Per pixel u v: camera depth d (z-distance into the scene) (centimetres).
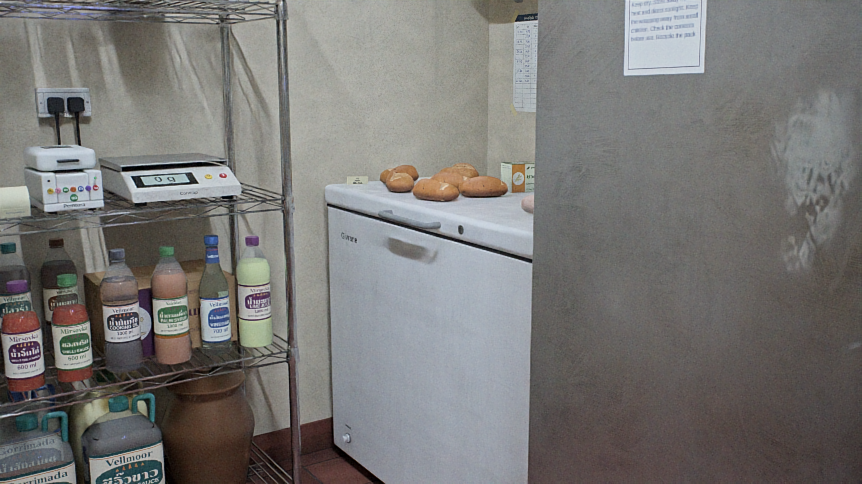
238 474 214.3
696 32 117.8
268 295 209.0
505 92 273.8
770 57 108.7
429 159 272.8
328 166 253.3
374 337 232.0
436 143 273.3
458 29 270.9
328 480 247.1
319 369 262.8
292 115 244.3
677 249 124.8
